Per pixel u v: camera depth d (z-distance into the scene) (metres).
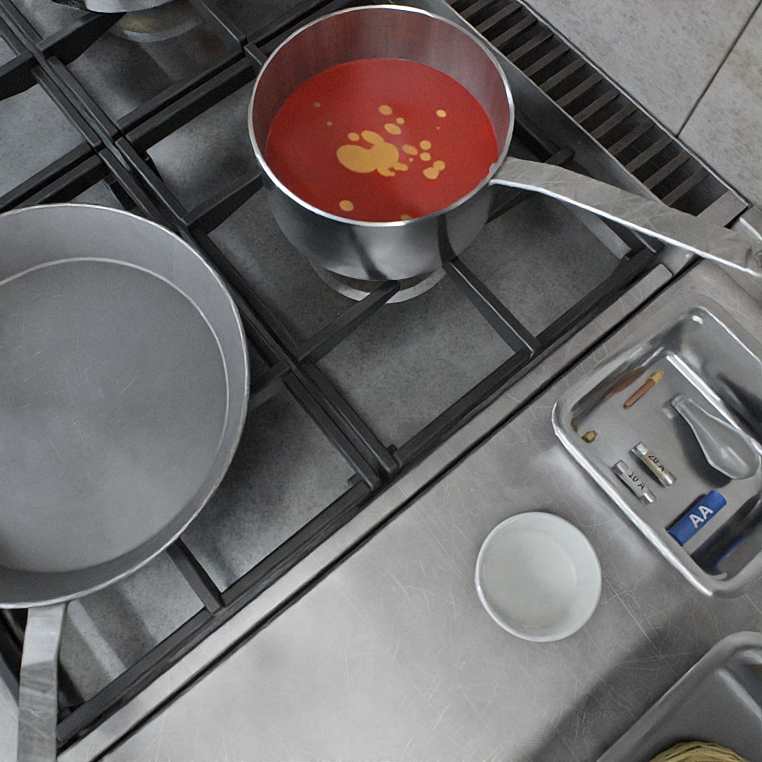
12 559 0.491
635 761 0.487
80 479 0.507
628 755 0.431
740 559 0.477
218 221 0.600
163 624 0.559
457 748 0.491
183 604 0.563
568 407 0.497
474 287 0.557
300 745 0.492
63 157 0.608
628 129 0.610
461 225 0.506
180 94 0.633
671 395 0.565
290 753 0.490
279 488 0.591
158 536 0.485
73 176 0.603
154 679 0.506
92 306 0.547
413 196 0.534
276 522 0.582
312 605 0.520
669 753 0.471
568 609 0.509
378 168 0.540
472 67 0.537
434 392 0.615
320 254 0.532
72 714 0.478
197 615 0.497
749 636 0.451
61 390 0.527
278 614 0.519
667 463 0.549
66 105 0.625
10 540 0.494
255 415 0.609
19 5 0.745
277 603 0.521
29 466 0.510
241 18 0.737
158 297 0.549
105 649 0.553
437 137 0.550
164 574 0.570
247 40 0.636
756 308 0.588
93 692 0.544
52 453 0.513
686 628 0.514
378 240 0.487
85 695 0.543
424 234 0.489
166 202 0.595
